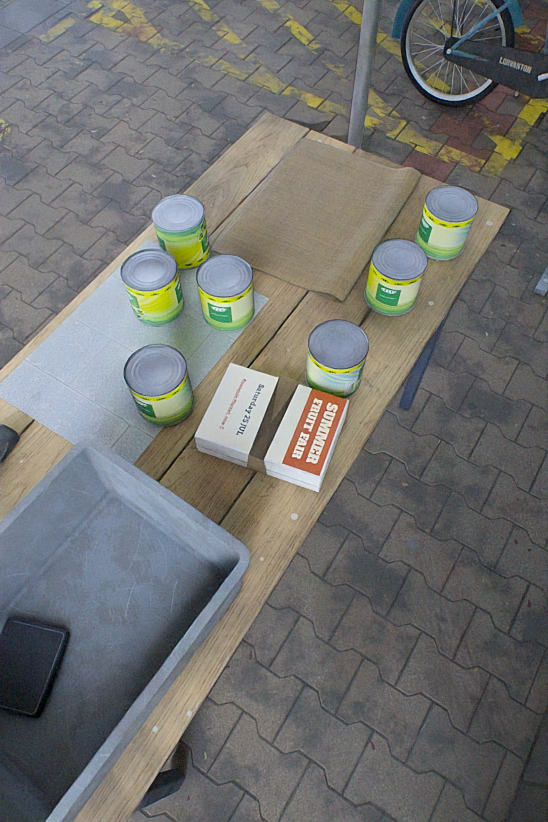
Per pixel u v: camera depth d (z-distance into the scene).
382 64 2.880
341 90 2.777
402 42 2.605
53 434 0.992
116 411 1.013
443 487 1.803
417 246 1.069
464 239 1.155
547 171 2.503
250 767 1.445
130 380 0.928
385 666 1.557
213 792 1.420
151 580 0.868
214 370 1.055
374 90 2.778
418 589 1.654
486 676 1.545
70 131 2.628
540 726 1.489
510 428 1.903
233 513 0.925
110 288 1.146
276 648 1.578
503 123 2.659
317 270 1.162
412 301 1.100
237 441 0.926
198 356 1.068
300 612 1.625
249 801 1.411
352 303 1.130
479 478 1.818
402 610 1.626
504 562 1.692
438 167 2.514
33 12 3.105
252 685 1.534
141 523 0.910
